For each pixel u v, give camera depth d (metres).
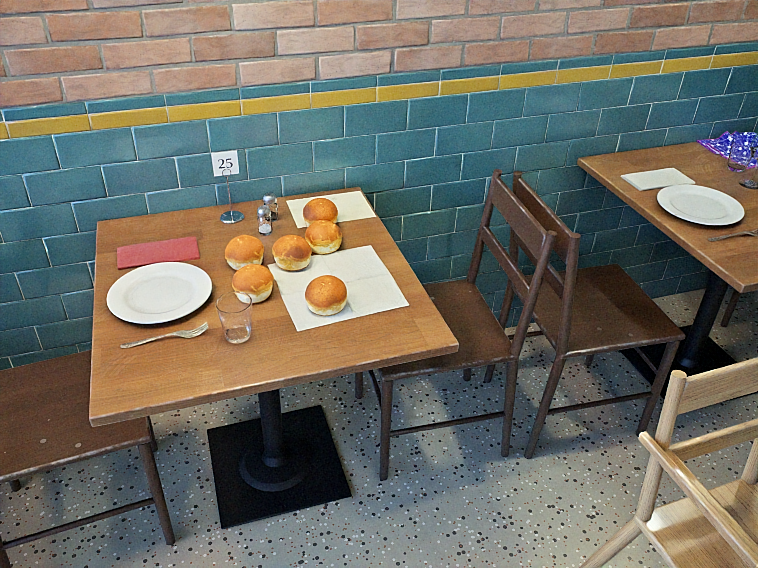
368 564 1.879
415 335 1.539
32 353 2.126
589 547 1.934
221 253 1.805
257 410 2.348
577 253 1.721
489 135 2.183
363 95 1.972
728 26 2.227
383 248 1.838
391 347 1.504
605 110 2.269
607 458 2.199
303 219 1.958
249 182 2.018
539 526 1.987
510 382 1.985
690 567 1.283
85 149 1.814
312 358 1.470
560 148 2.301
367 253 1.815
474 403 2.392
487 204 2.049
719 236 1.918
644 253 2.734
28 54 1.645
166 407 1.361
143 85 1.769
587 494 2.083
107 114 1.780
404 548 1.922
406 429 2.015
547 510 2.033
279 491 2.060
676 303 2.896
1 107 1.694
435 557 1.900
